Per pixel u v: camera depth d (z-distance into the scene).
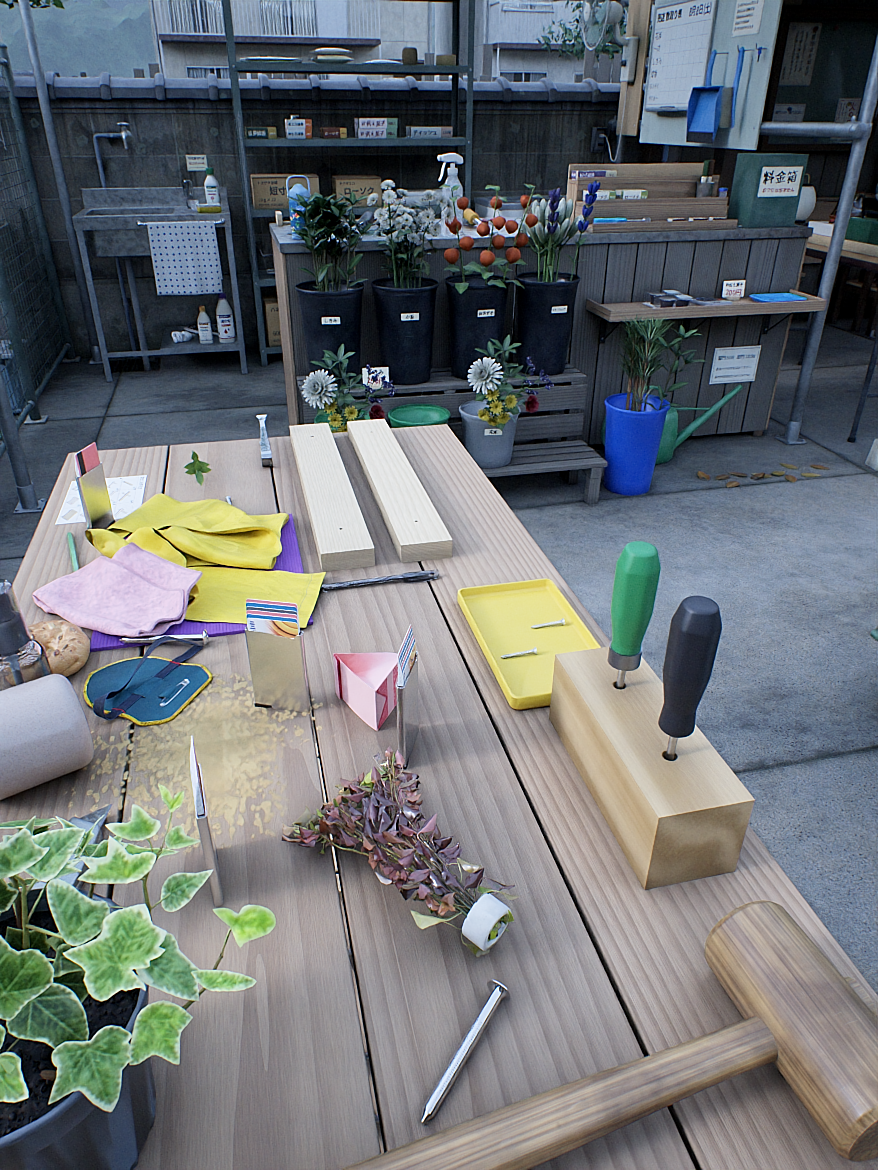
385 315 2.745
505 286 2.722
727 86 3.545
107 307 4.599
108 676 0.769
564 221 2.721
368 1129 0.429
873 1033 0.415
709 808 0.534
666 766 0.568
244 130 4.340
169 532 0.940
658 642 2.178
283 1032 0.474
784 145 4.830
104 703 0.704
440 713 0.727
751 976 0.455
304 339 2.915
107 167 4.280
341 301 2.649
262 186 4.160
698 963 0.513
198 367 4.536
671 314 2.953
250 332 4.845
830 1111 0.401
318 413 2.452
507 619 0.855
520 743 0.693
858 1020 0.420
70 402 3.980
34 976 0.328
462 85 4.410
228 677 0.773
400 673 0.620
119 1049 0.337
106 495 1.041
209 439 3.531
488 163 4.701
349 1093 0.445
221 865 0.579
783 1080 0.451
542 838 0.602
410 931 0.533
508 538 1.028
